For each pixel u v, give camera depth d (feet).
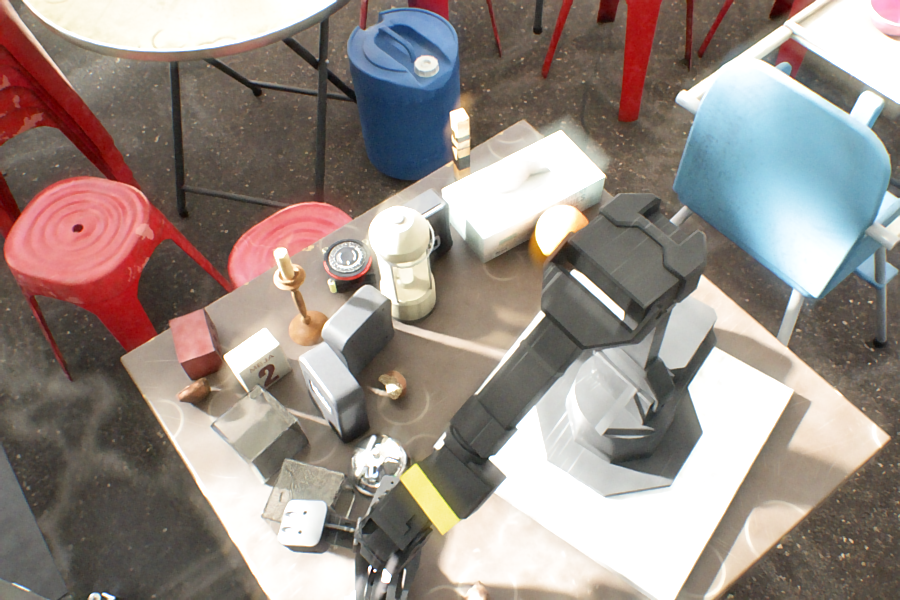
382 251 3.256
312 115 7.841
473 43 8.321
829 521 5.609
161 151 7.648
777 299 6.578
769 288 6.636
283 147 7.629
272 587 3.125
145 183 7.441
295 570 3.157
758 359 3.587
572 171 3.933
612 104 7.800
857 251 4.195
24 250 5.236
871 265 5.601
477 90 7.956
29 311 6.731
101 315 5.322
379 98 6.486
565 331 2.138
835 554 5.489
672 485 3.235
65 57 8.387
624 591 3.079
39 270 5.135
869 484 5.740
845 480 3.288
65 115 6.141
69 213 5.390
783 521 3.202
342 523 2.606
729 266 6.763
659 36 8.294
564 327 2.132
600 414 3.117
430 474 2.280
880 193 3.760
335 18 8.594
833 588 5.373
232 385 3.595
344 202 7.252
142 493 5.863
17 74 5.750
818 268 4.371
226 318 3.783
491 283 3.843
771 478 3.297
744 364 3.512
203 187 7.395
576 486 3.244
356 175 7.417
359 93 6.658
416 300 3.588
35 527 5.743
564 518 3.177
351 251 3.771
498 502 3.277
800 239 4.349
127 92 8.087
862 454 3.339
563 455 3.284
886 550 5.494
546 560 3.149
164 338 3.735
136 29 4.898
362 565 2.629
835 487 3.271
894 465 5.808
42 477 5.951
